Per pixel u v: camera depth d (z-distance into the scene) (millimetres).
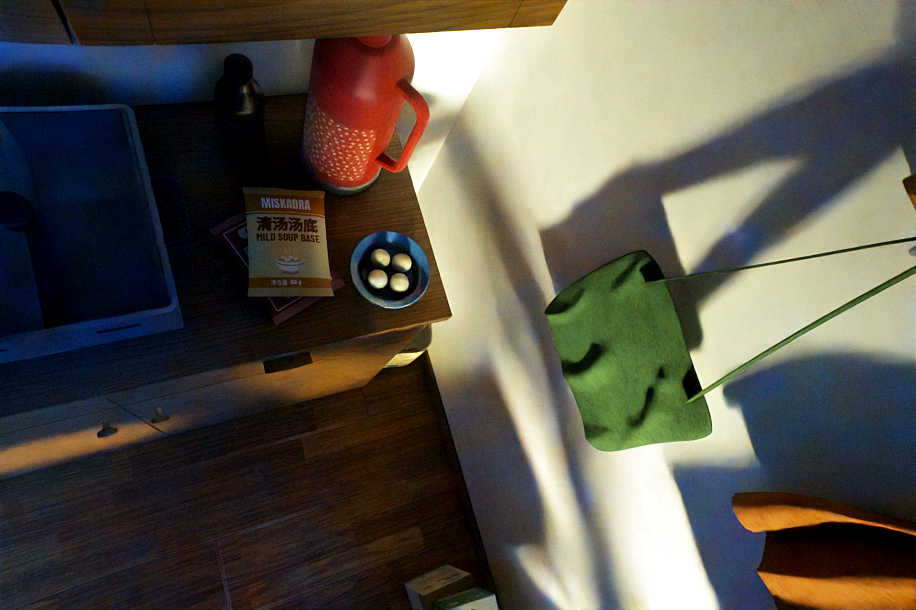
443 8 489
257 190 909
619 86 788
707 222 701
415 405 1799
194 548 1547
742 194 649
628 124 787
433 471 1766
